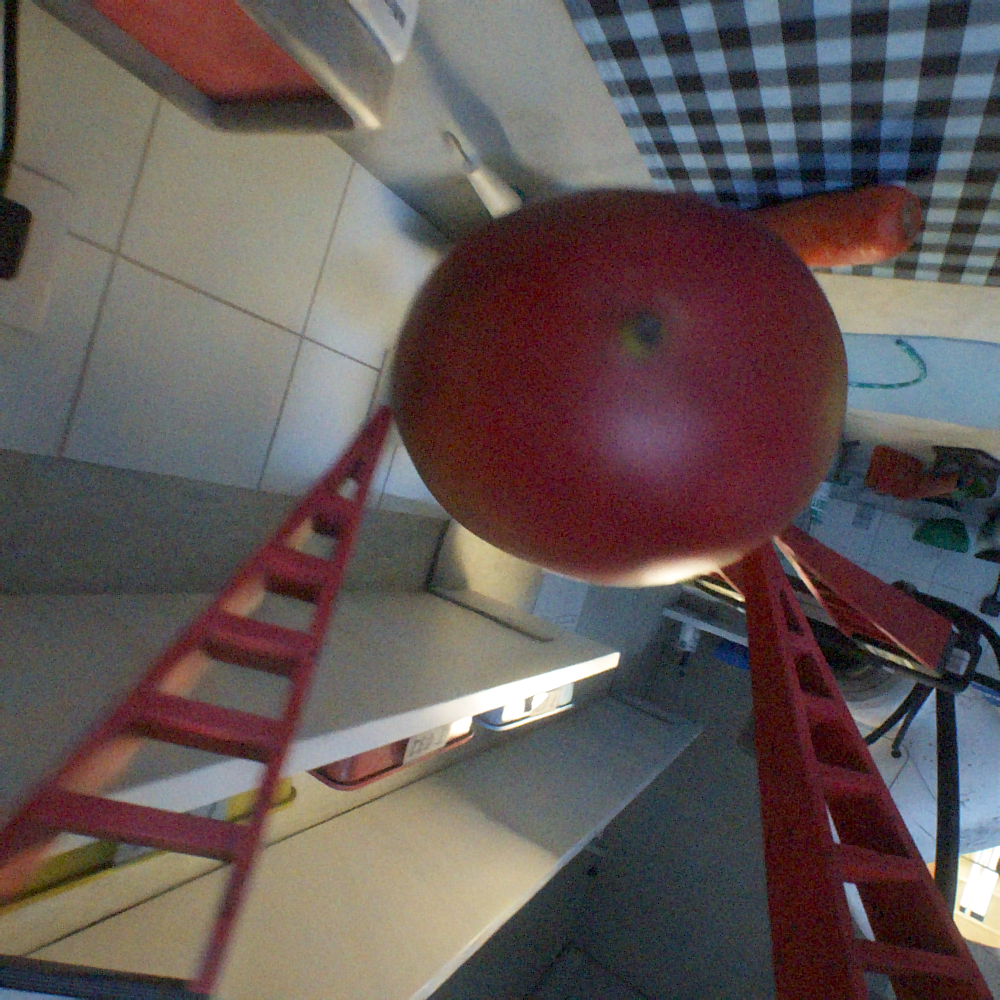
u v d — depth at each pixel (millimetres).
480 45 323
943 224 352
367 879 641
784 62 272
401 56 292
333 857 658
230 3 247
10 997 71
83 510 410
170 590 479
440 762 917
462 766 949
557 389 111
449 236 617
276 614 501
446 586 803
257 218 448
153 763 261
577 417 111
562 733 1202
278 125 319
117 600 427
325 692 383
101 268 374
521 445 119
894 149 305
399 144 457
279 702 351
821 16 244
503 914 652
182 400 439
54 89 333
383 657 478
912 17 233
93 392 389
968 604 1541
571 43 302
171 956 488
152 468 434
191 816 87
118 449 411
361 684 412
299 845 661
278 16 234
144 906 527
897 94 271
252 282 459
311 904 584
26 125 327
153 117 375
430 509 717
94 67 345
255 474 506
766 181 363
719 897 1747
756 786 1735
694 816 1806
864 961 109
